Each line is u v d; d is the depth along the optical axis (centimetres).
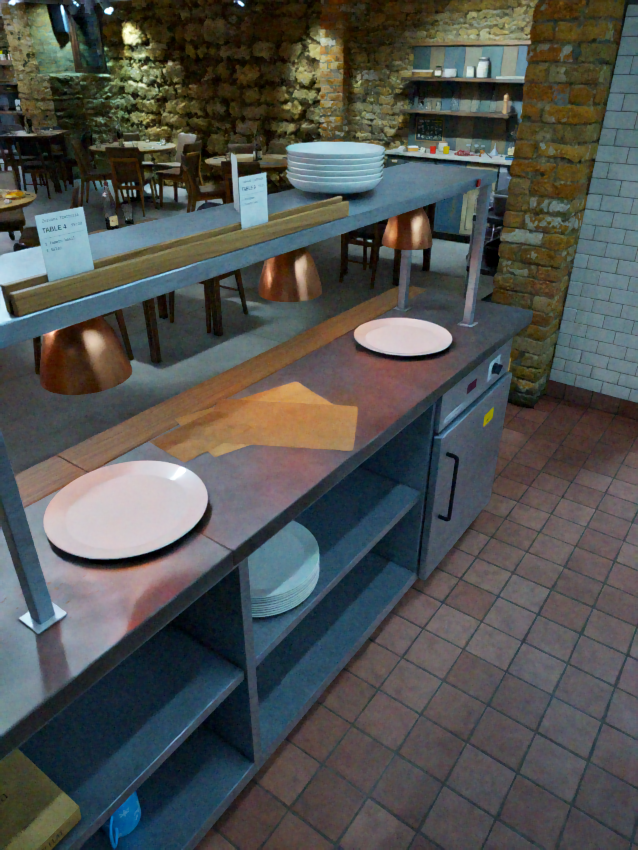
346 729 191.0
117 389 388.3
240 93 862.9
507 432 345.2
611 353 350.0
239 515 130.0
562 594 240.2
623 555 259.1
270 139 868.6
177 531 123.4
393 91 734.4
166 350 441.0
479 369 210.3
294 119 830.9
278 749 185.4
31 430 344.8
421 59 692.9
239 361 425.3
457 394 200.2
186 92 916.6
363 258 605.5
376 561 230.8
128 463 143.3
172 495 134.6
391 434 164.7
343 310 513.6
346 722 193.1
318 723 192.7
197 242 106.1
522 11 623.1
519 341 354.7
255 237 116.9
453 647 218.0
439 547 229.1
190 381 398.4
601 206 322.8
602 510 285.1
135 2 901.5
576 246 339.6
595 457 323.5
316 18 755.3
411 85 718.7
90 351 106.5
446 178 185.8
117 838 145.7
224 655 149.4
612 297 337.7
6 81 1240.1
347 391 179.1
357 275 598.1
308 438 156.3
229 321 490.8
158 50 912.0
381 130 760.5
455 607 234.1
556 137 301.7
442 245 697.6
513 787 175.9
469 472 231.4
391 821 167.9
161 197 869.5
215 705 140.7
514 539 267.6
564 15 278.8
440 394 184.8
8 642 101.4
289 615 161.2
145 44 930.4
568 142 298.9
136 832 149.4
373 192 165.3
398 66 716.7
